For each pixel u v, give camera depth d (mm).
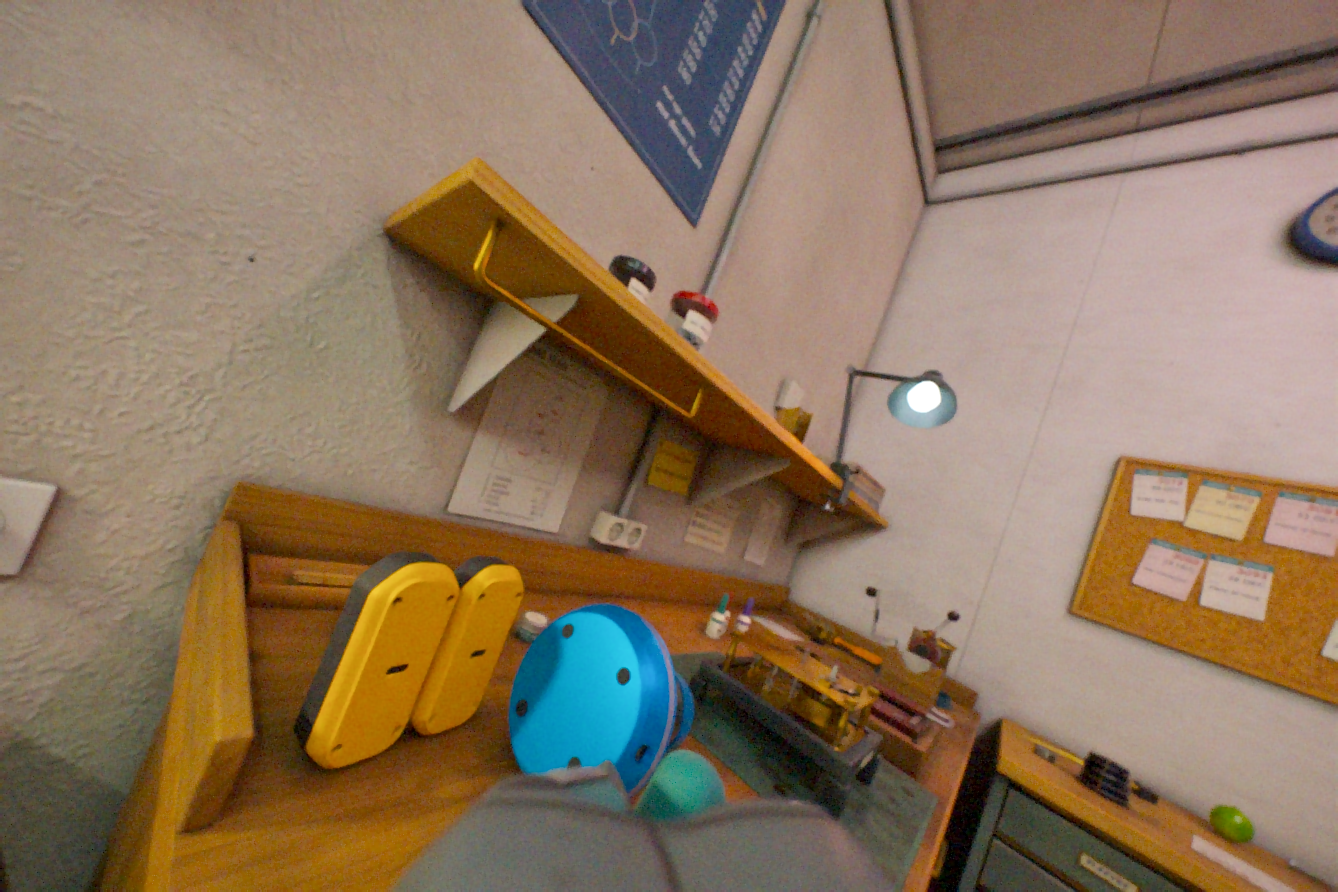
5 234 336
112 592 421
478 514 666
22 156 334
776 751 510
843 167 1188
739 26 806
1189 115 1236
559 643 342
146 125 370
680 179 790
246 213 423
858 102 1163
